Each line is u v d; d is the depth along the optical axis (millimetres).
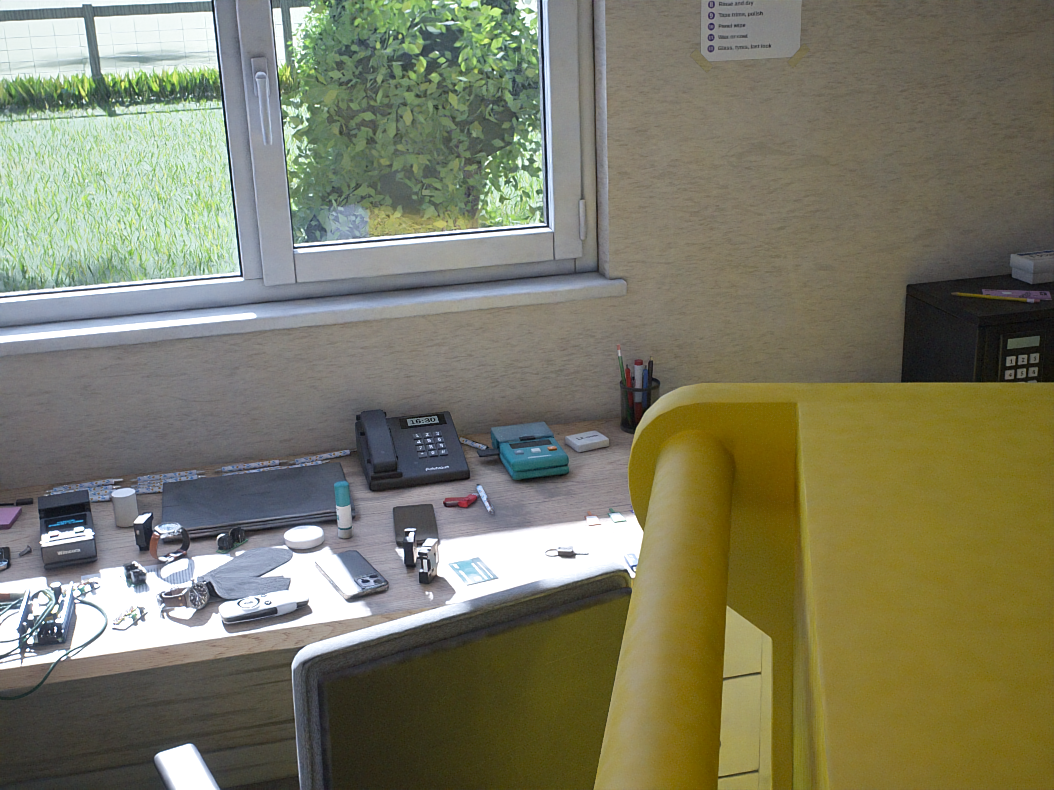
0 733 2719
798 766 1117
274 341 2607
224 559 2217
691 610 892
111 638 1975
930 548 888
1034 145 2869
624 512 2340
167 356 2566
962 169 2846
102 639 1973
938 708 707
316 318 2582
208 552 2246
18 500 2471
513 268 2755
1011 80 2810
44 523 2270
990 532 906
